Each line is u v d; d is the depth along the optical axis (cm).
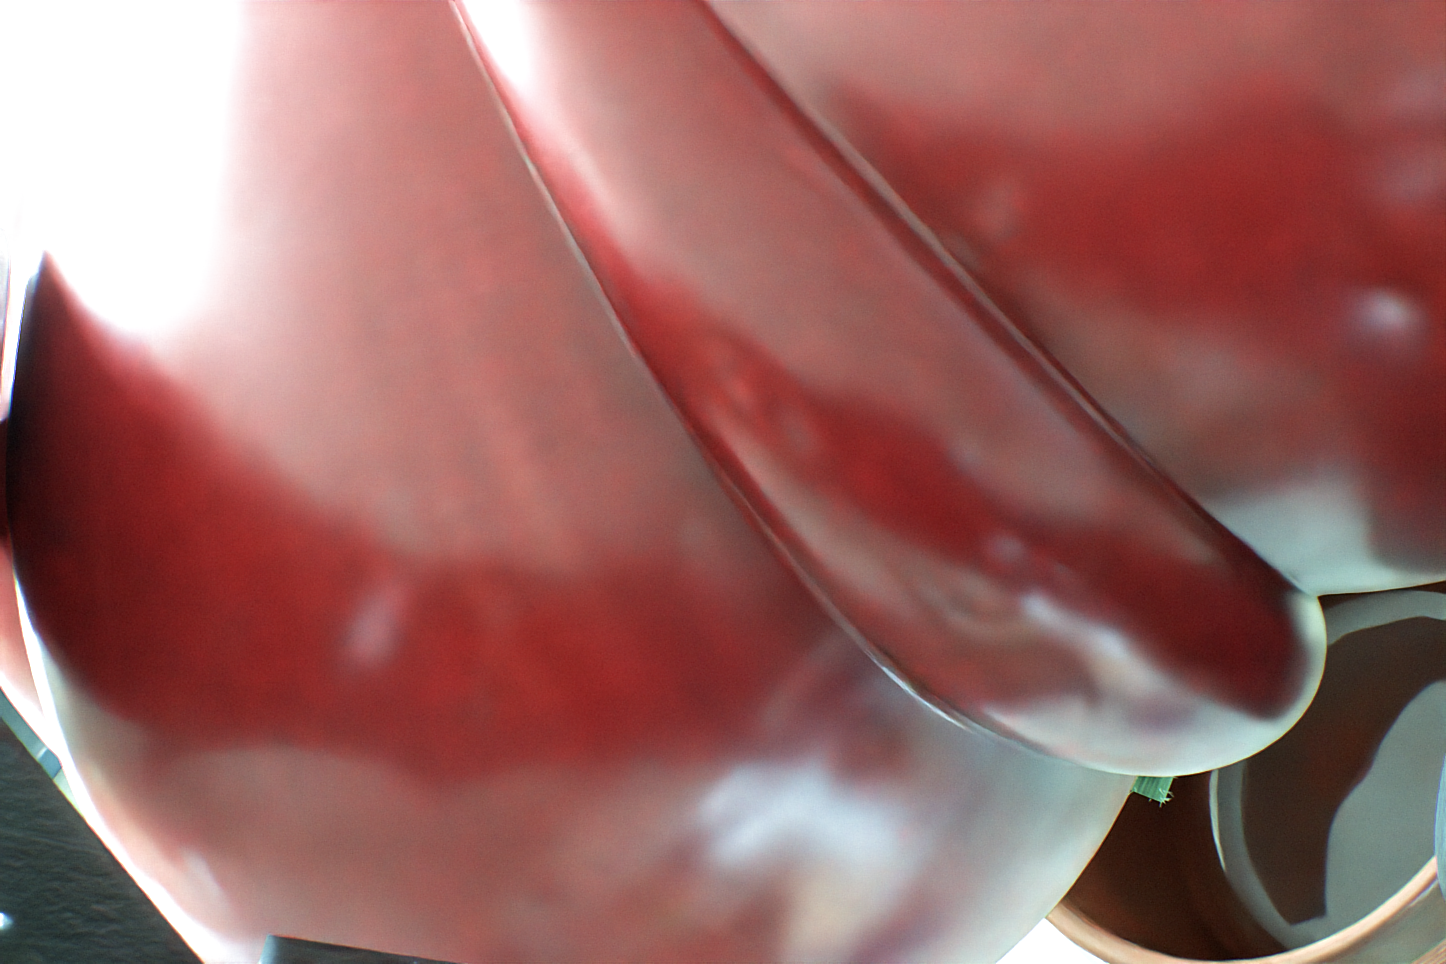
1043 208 14.5
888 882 16.0
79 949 10.3
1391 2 13.9
